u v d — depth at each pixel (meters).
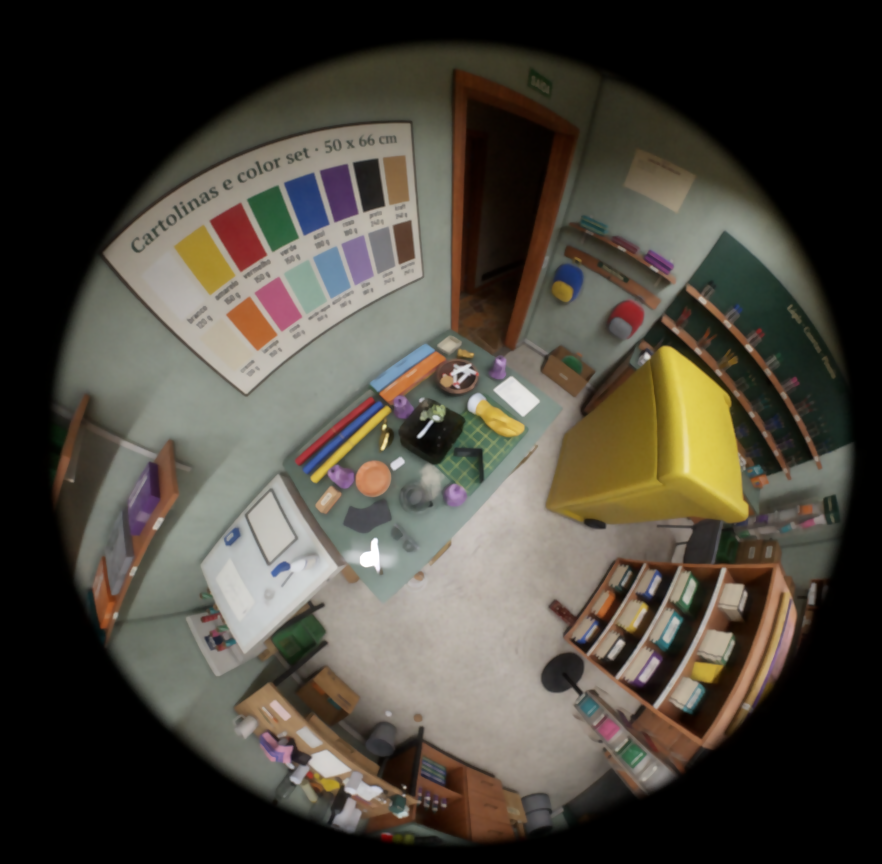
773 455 0.730
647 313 1.219
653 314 1.184
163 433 0.366
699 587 0.702
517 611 1.423
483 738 0.906
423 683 1.166
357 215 0.444
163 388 0.316
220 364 0.443
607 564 1.535
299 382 0.759
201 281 0.261
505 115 0.758
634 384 1.045
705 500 0.566
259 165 0.159
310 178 0.268
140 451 0.297
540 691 1.103
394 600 1.456
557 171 0.728
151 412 0.305
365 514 0.837
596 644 0.946
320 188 0.308
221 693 0.439
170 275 0.183
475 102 0.580
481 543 1.646
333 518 0.829
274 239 0.338
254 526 0.820
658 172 0.407
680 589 0.736
